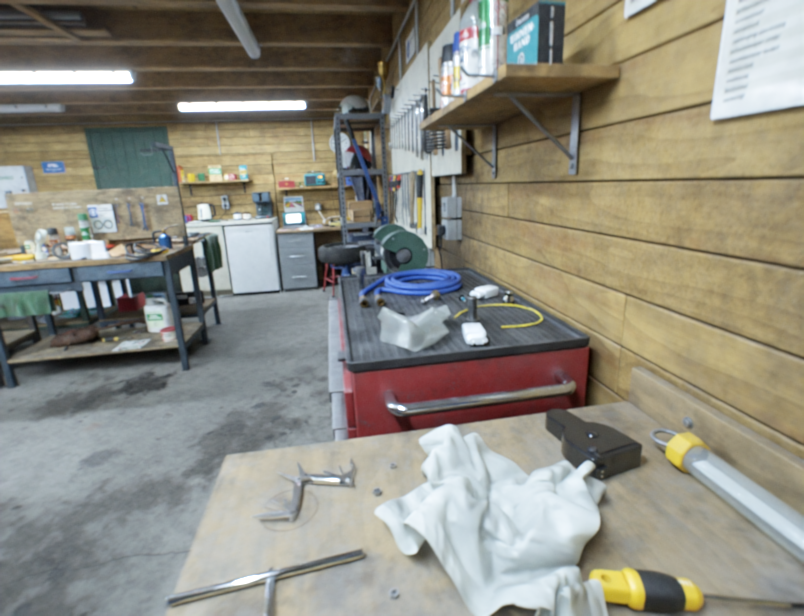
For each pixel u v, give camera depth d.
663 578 0.356
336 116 3.217
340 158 3.300
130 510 1.685
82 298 3.338
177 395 2.642
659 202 0.624
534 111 0.970
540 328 0.854
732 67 0.485
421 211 1.971
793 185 0.440
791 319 0.453
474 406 0.686
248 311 4.432
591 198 0.788
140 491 1.792
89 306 4.256
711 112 0.516
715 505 0.466
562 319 0.927
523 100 0.847
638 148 0.655
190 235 3.525
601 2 0.710
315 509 0.484
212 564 0.415
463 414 0.762
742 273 0.504
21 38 2.380
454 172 1.473
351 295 1.166
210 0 2.006
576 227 0.845
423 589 0.383
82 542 1.535
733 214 0.509
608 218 0.744
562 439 0.562
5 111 3.913
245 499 0.503
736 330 0.518
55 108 3.969
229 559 0.421
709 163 0.534
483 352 0.733
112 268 2.738
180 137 5.046
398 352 0.759
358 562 0.413
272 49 3.141
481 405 0.688
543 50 0.698
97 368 3.101
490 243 1.320
